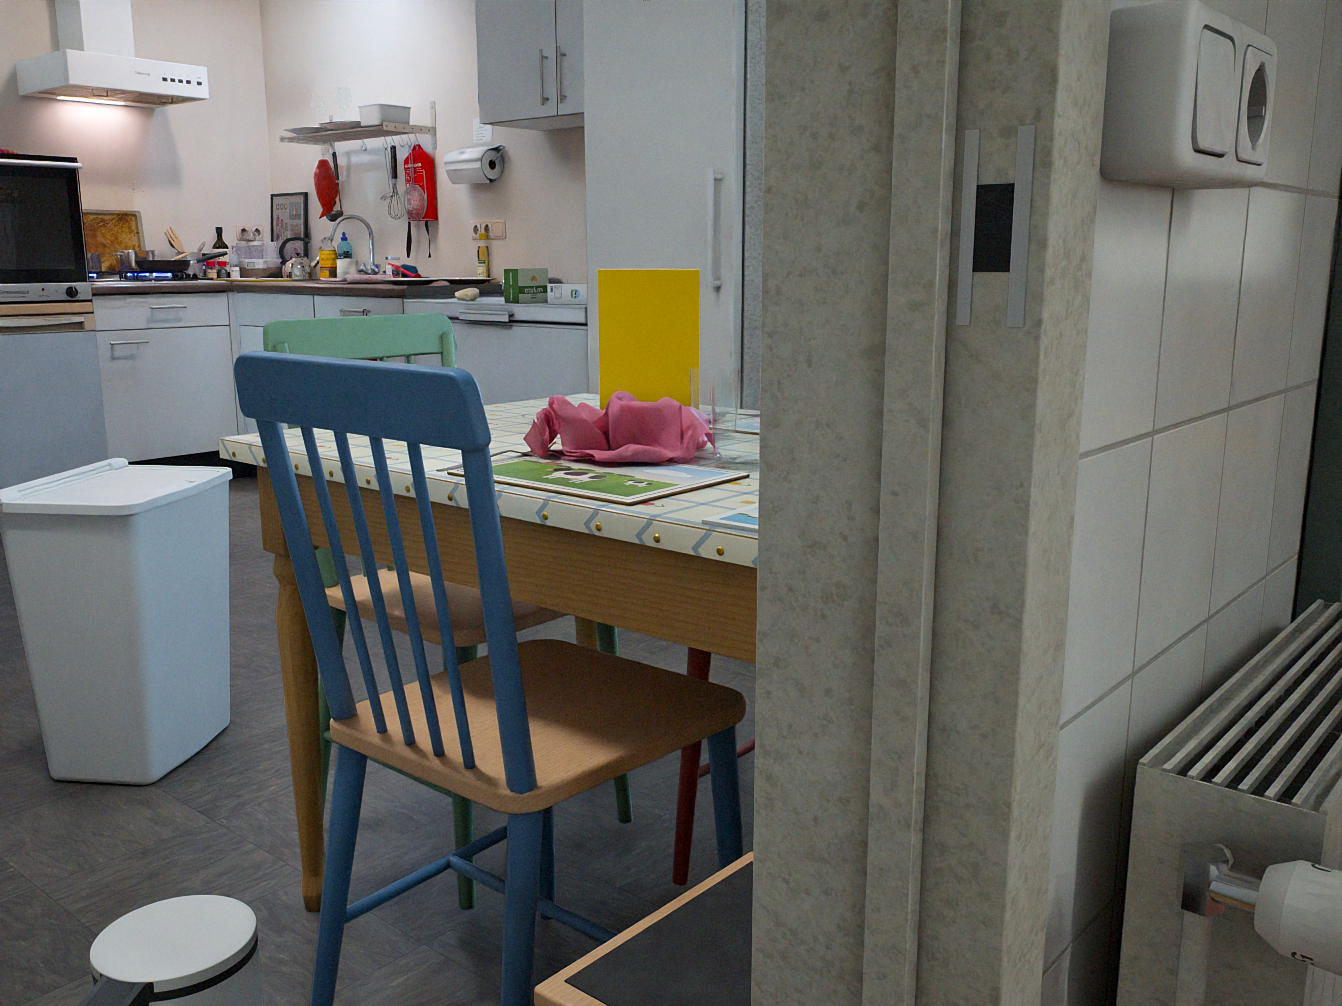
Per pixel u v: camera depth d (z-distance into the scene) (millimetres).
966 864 615
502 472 1388
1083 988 734
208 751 2449
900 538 596
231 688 2808
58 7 5101
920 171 557
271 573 3835
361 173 5509
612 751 1318
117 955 1250
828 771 664
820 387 627
